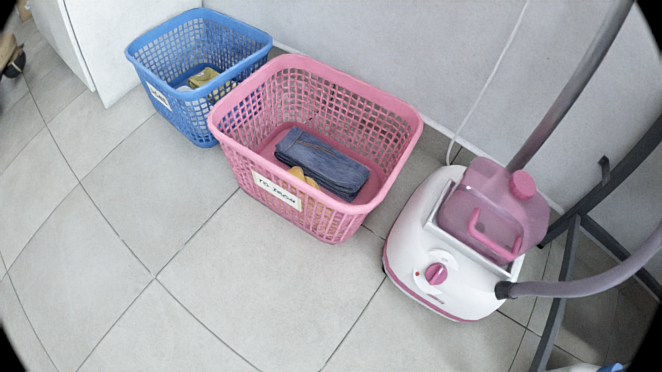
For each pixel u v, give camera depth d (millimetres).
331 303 641
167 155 801
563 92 383
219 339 571
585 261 725
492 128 707
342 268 687
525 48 520
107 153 784
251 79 655
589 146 544
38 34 1200
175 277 630
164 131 845
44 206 659
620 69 387
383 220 761
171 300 600
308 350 581
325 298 646
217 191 759
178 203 729
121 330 538
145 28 836
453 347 599
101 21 670
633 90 386
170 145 820
